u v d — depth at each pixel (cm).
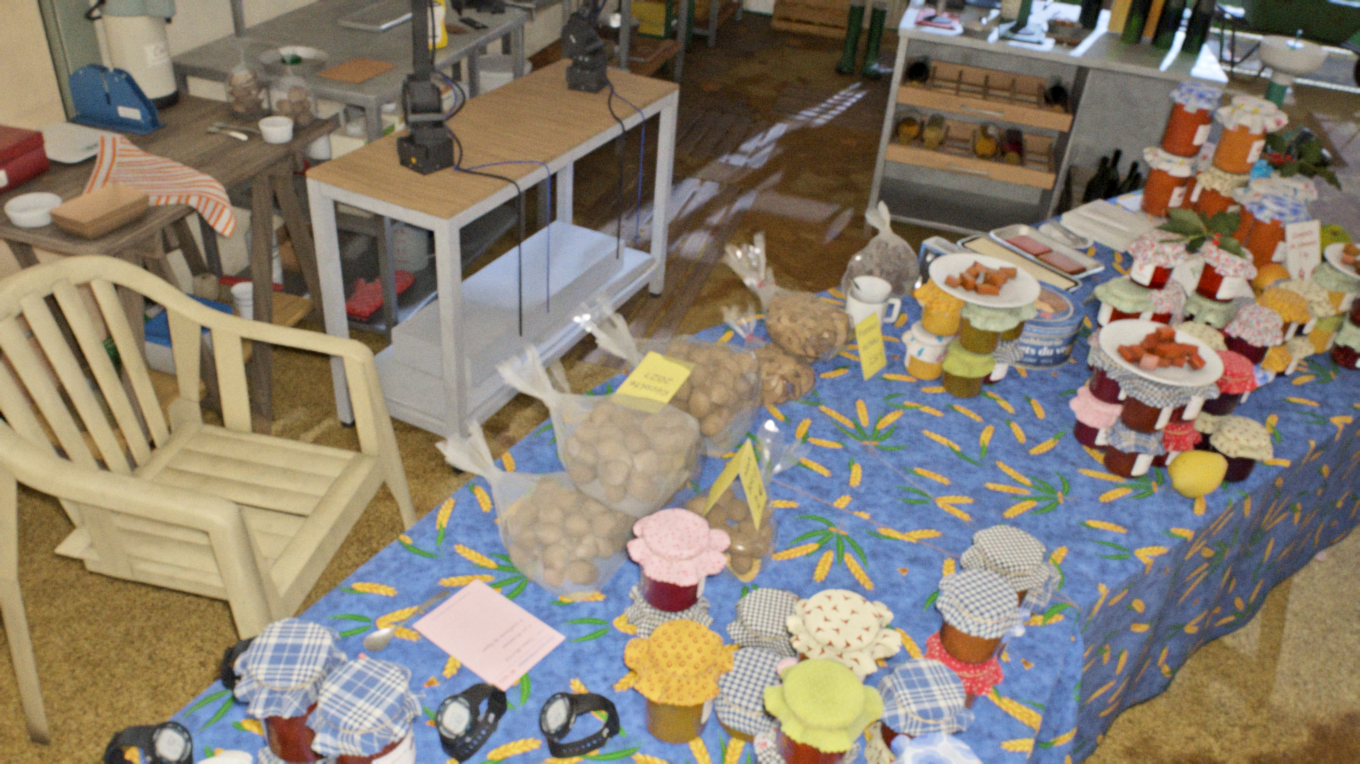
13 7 231.5
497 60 421.4
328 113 364.8
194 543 175.7
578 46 290.3
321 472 194.1
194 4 288.9
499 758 107.0
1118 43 361.4
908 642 125.0
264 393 264.2
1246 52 711.1
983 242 215.8
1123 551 142.0
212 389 245.8
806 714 85.1
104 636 209.8
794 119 510.2
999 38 352.3
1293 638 235.9
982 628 106.8
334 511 185.4
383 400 199.2
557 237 323.8
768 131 494.7
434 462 265.7
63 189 211.7
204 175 219.0
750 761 109.1
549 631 122.0
